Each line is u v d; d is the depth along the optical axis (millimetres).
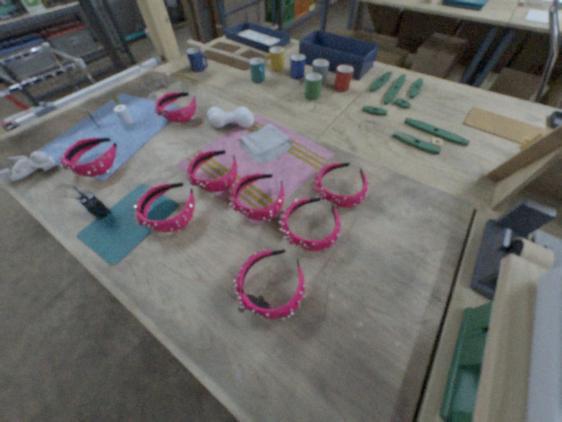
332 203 692
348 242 639
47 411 1064
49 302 1330
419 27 2524
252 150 841
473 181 813
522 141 922
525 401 230
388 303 548
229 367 480
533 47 2176
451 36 2477
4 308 1315
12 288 1378
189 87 1107
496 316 279
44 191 750
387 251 623
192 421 1038
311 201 670
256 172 721
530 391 226
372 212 694
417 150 905
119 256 619
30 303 1329
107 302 1327
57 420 1046
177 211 702
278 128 924
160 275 590
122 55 2835
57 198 733
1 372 1149
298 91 1156
